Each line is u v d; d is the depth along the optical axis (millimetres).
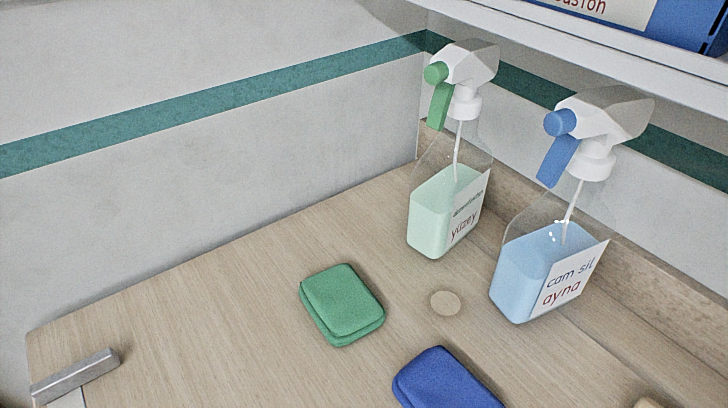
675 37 187
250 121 485
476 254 518
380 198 597
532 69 459
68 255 443
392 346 425
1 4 311
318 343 428
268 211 576
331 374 403
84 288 475
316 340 430
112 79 379
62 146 385
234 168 506
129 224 465
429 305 461
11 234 399
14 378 484
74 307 481
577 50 215
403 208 581
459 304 463
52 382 375
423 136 633
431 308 458
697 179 368
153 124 422
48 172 389
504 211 554
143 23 370
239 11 412
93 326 443
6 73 334
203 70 422
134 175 439
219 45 418
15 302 437
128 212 457
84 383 394
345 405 381
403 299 468
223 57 427
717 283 388
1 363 465
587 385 395
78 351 421
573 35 215
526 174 523
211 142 470
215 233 542
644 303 438
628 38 193
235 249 524
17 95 345
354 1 480
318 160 579
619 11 200
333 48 497
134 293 474
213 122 458
